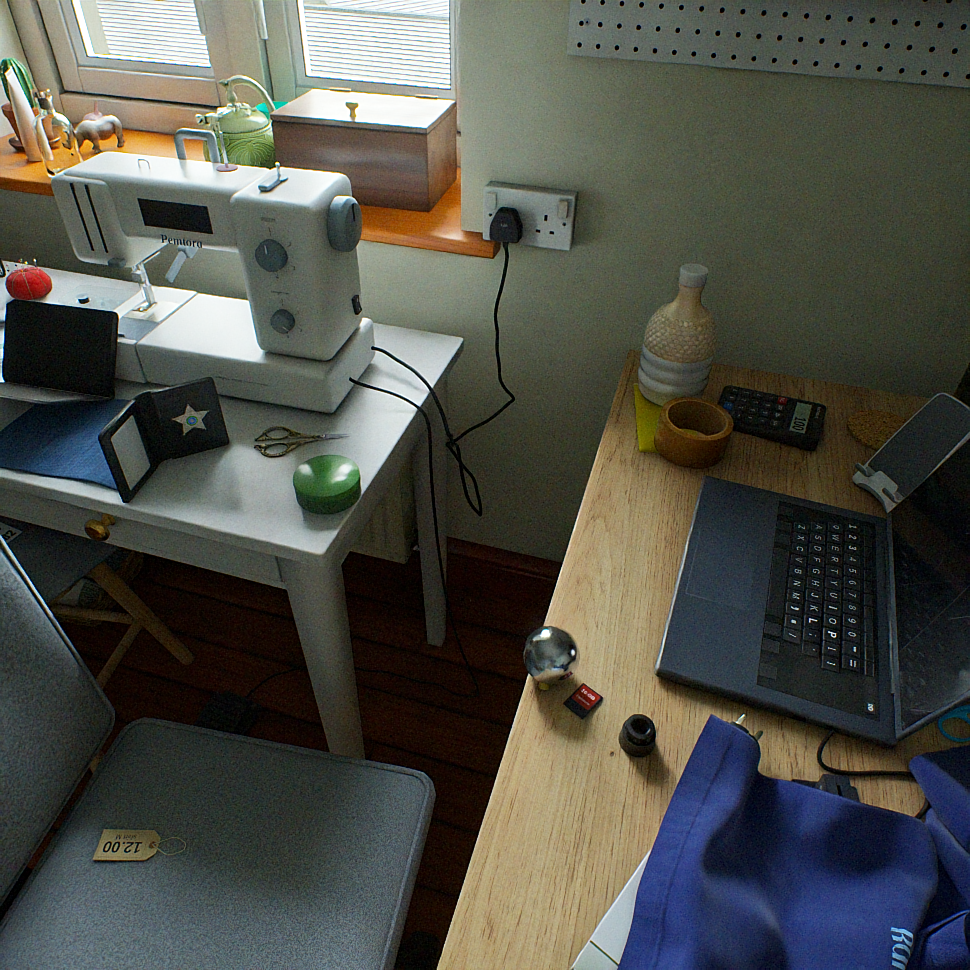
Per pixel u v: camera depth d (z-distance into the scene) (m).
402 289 1.357
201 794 0.921
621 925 0.538
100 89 1.637
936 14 0.881
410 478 1.581
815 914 0.560
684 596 0.801
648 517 0.917
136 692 1.569
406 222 1.272
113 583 1.393
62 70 1.635
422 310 1.372
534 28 1.035
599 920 0.571
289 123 1.268
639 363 1.192
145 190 0.941
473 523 1.678
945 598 0.703
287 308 0.975
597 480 0.970
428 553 1.478
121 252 1.003
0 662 0.784
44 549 1.211
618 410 1.091
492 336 1.362
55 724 0.868
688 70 1.011
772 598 0.799
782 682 0.720
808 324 1.177
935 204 1.022
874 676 0.726
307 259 0.922
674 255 1.172
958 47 0.894
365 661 1.639
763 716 0.708
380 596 1.780
